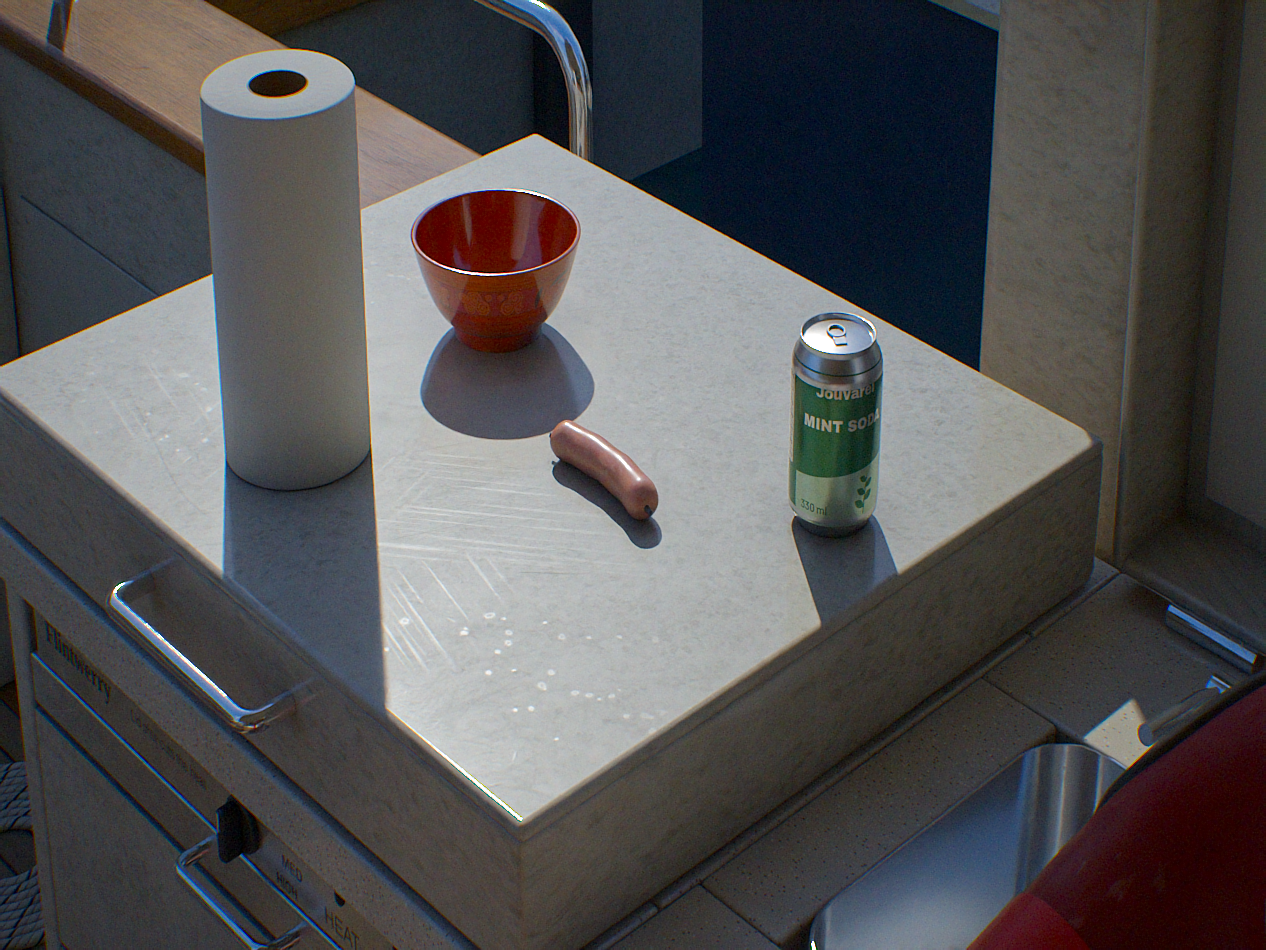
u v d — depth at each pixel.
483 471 1.783
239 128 1.659
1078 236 1.991
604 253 2.062
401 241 2.079
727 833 1.614
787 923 1.562
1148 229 1.743
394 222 2.108
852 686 1.671
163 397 1.868
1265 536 1.843
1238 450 1.837
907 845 1.622
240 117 1.657
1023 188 2.023
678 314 1.976
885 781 1.678
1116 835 0.907
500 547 1.703
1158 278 1.772
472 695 1.566
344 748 1.600
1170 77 1.709
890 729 1.724
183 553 1.706
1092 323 2.003
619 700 1.562
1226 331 1.814
